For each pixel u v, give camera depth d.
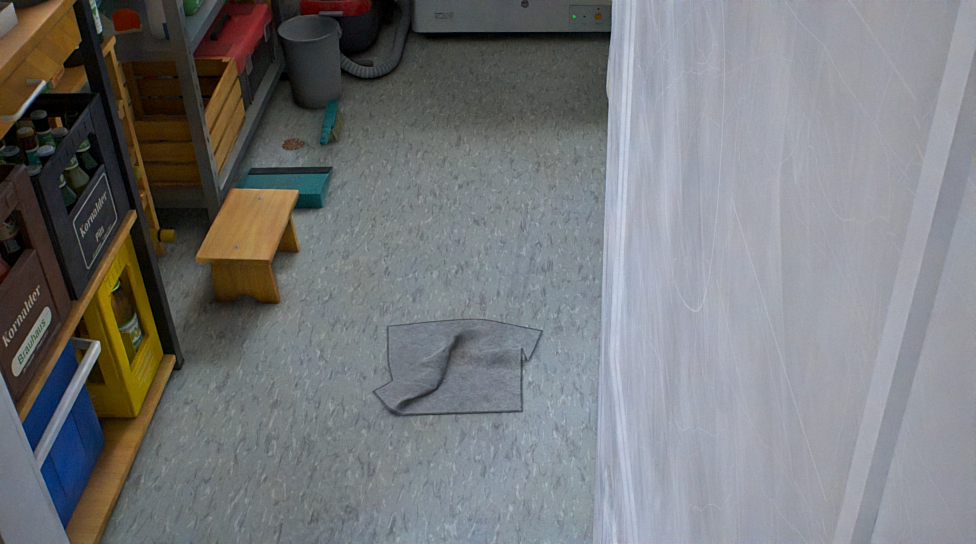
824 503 0.287
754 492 0.378
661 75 0.628
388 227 2.906
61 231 1.884
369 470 2.209
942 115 0.188
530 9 3.715
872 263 0.244
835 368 0.275
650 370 0.705
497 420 2.315
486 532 2.074
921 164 0.197
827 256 0.281
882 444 0.230
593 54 3.706
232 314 2.625
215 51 3.155
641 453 0.770
